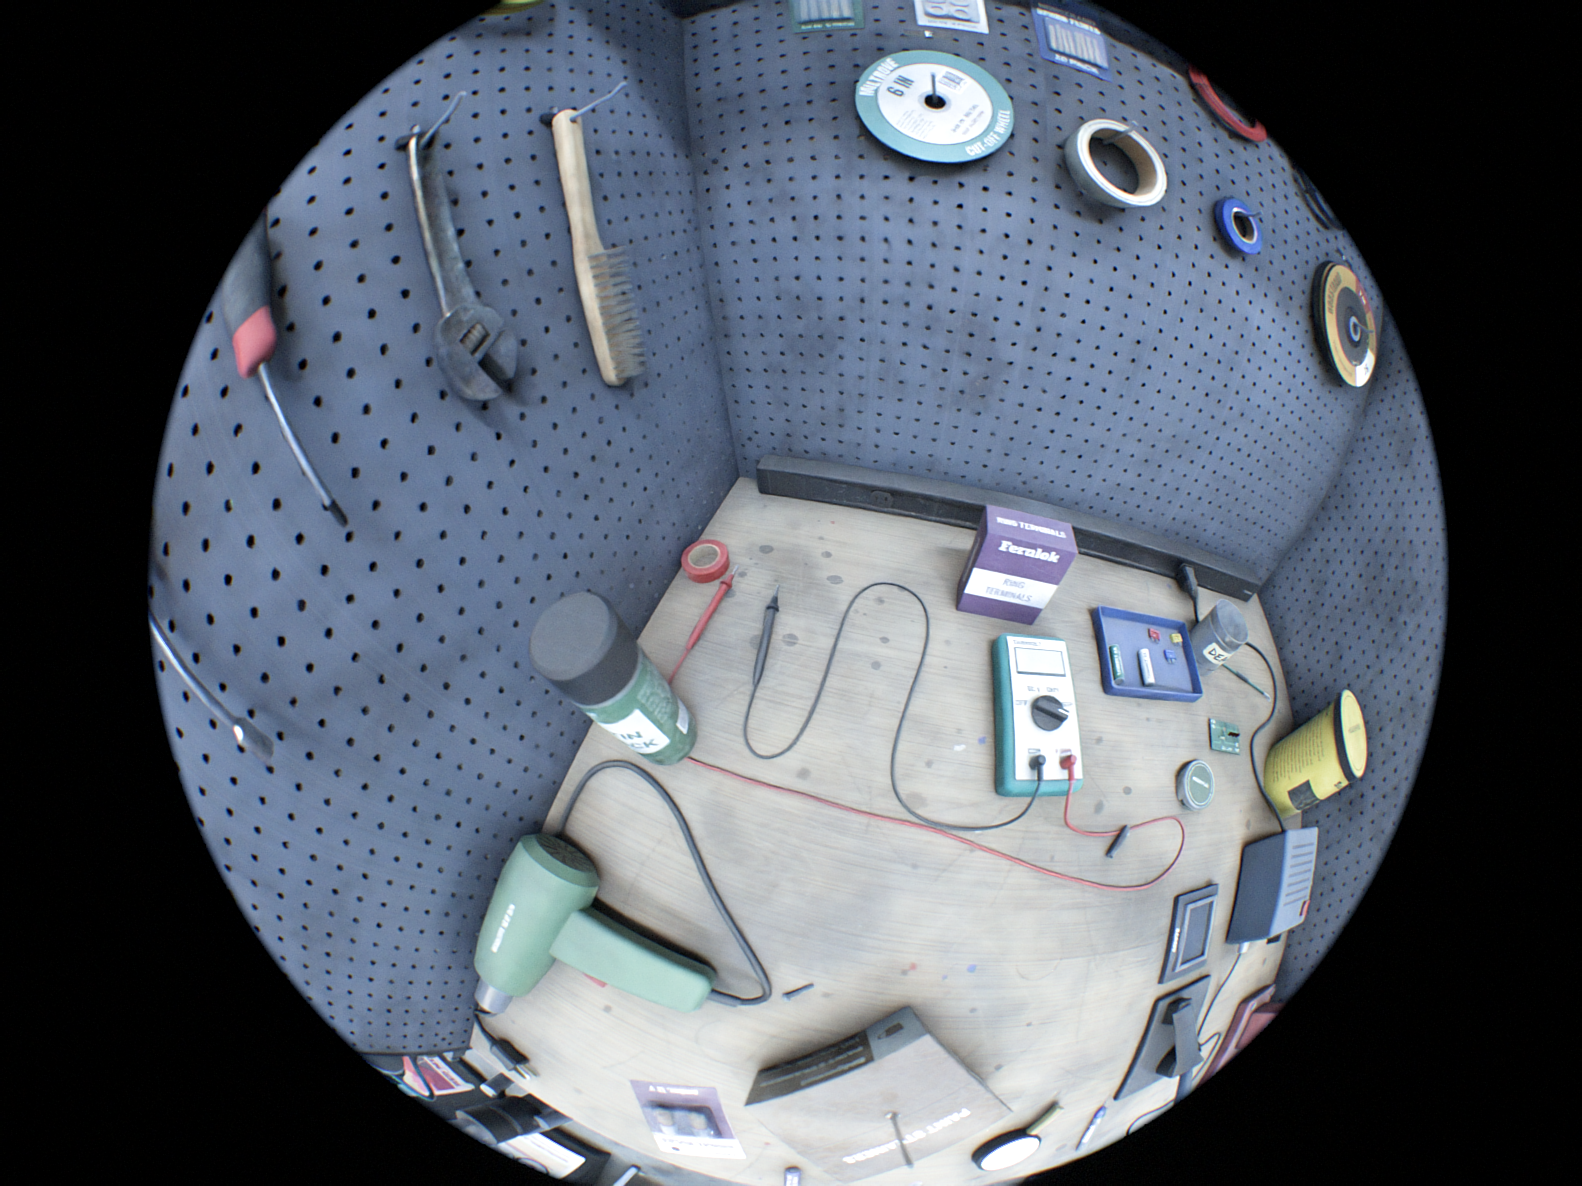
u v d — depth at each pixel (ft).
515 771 0.900
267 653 0.220
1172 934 0.513
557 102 0.329
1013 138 0.584
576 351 0.869
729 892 0.907
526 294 0.641
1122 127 0.291
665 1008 0.634
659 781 1.134
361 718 0.436
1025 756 0.996
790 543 1.783
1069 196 0.675
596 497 1.121
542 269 0.647
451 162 0.243
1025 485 1.633
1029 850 0.903
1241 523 1.188
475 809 0.734
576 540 1.075
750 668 1.395
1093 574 1.574
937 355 1.342
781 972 0.738
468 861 0.670
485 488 0.726
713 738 1.231
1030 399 1.333
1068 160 0.538
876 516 1.873
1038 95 0.389
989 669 1.329
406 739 0.550
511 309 0.622
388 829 0.443
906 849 0.967
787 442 1.880
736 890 0.911
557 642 0.714
